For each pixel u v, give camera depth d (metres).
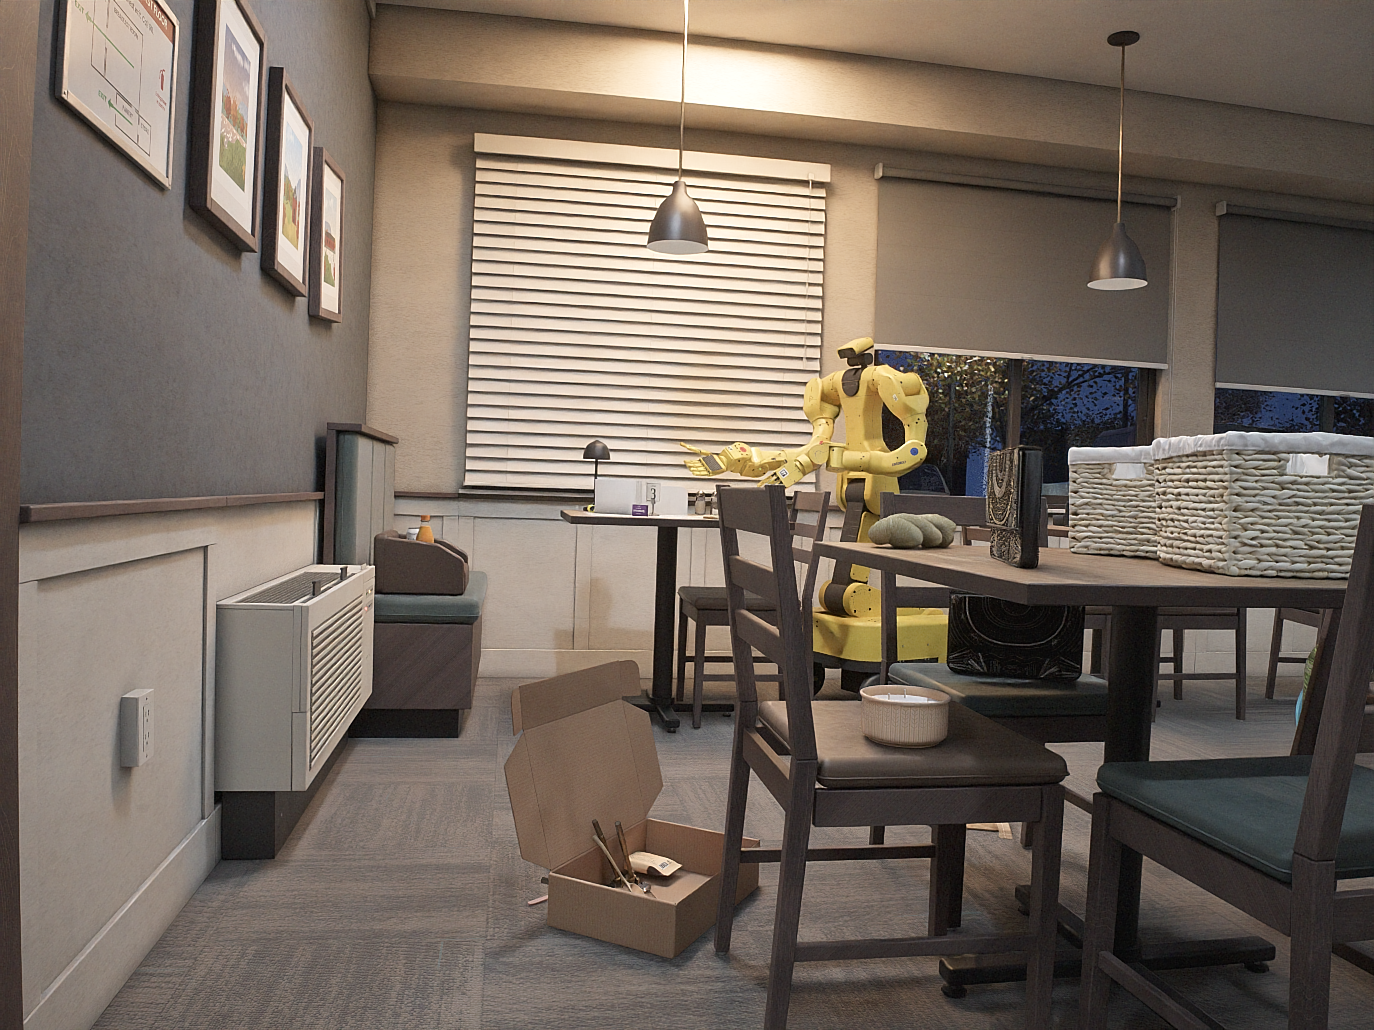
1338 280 5.074
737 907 2.056
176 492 1.890
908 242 4.670
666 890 2.126
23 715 1.270
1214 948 1.780
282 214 2.549
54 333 1.354
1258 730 3.827
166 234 1.779
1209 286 4.961
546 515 4.432
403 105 4.283
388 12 3.973
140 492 1.703
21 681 1.263
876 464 3.746
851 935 1.938
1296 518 1.449
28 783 1.285
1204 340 4.965
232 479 2.273
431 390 4.343
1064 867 2.330
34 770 1.302
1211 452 1.490
